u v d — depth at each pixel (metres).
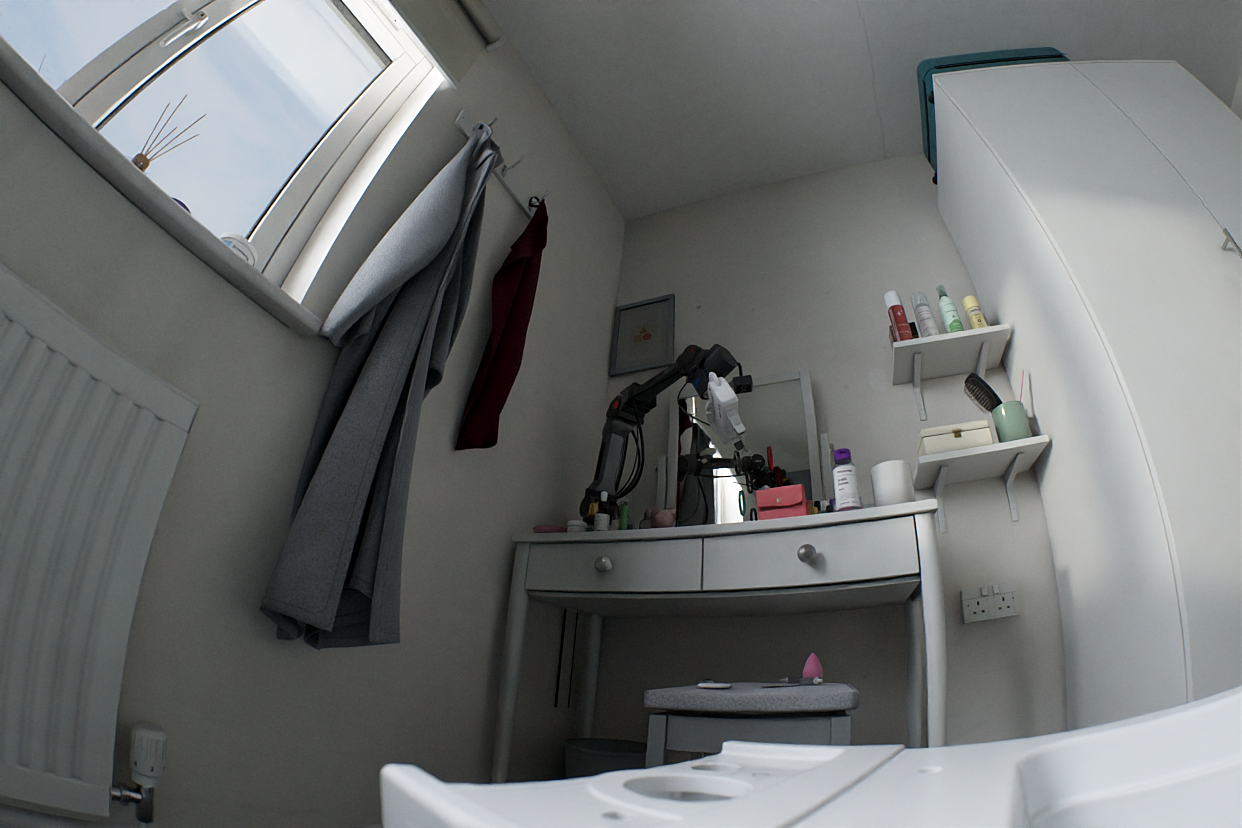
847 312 1.543
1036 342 0.940
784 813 0.179
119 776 0.308
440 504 0.995
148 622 0.430
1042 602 0.893
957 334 1.135
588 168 1.982
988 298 1.234
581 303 1.735
